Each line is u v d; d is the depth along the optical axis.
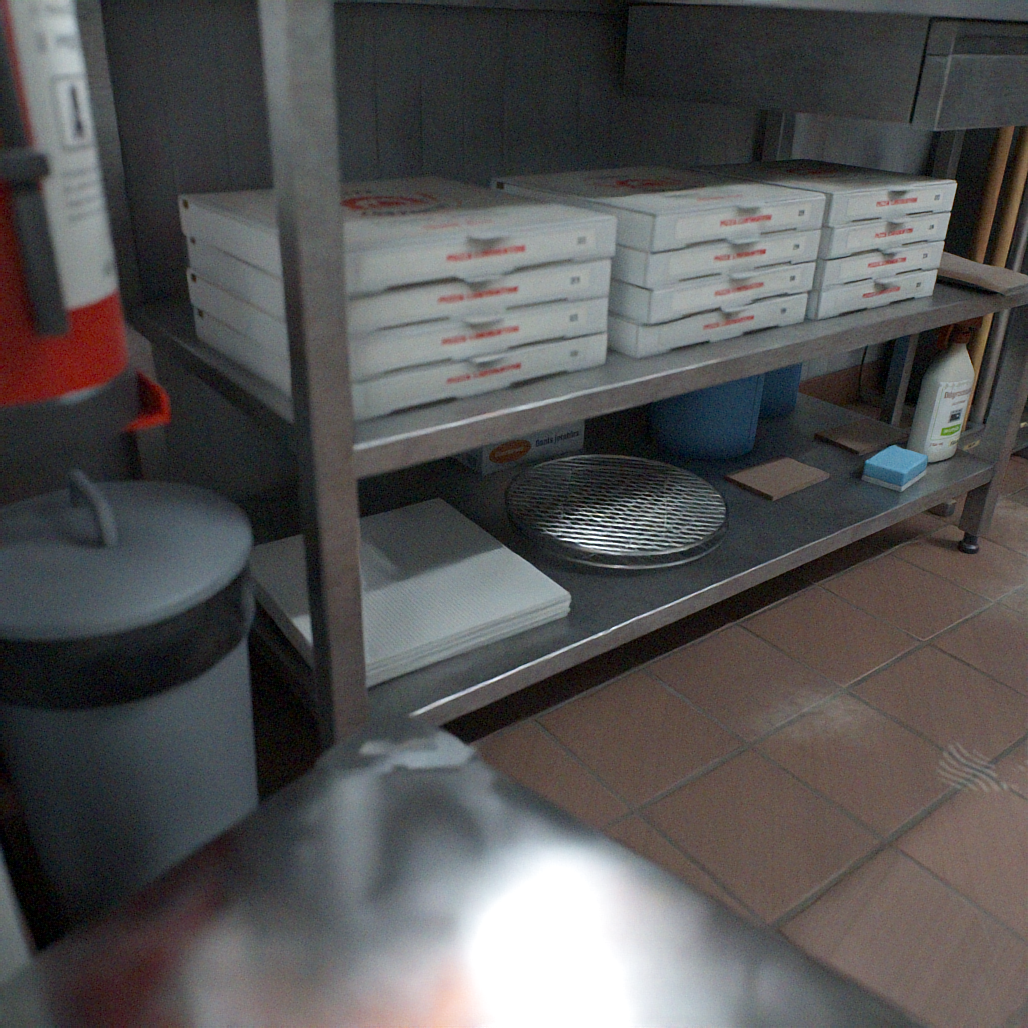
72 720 0.764
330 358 0.784
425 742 0.709
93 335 0.647
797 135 1.944
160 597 0.740
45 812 0.825
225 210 0.961
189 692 0.802
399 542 1.283
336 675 0.920
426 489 1.503
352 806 0.660
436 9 1.380
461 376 0.947
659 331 1.092
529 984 0.541
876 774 1.213
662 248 1.038
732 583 1.290
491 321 0.925
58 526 0.801
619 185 1.190
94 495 0.774
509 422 0.937
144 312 1.203
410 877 0.606
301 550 1.256
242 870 0.608
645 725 1.285
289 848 0.625
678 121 1.738
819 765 1.225
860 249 1.248
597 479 1.555
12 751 0.803
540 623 1.171
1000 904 1.034
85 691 0.741
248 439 1.461
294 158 0.704
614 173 1.290
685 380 1.072
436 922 0.577
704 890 1.040
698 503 1.485
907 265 1.332
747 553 1.346
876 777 1.208
